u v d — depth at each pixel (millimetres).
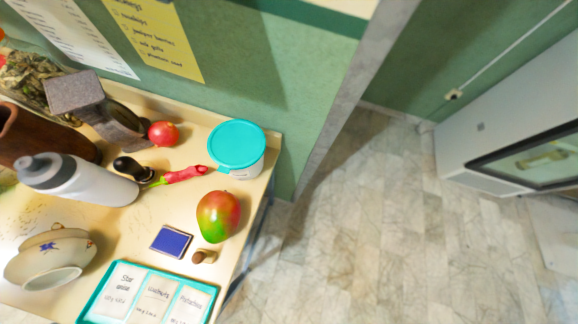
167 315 355
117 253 391
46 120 366
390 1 194
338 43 249
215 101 454
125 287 364
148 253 398
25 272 290
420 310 1143
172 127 470
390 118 1832
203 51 327
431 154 1694
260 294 1082
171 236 406
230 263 408
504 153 1098
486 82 1320
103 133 406
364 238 1293
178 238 406
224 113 491
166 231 409
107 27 342
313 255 1207
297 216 1304
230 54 316
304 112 394
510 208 1542
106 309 347
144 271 379
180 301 365
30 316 929
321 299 1107
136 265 374
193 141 527
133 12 297
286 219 1286
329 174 1479
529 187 1305
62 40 413
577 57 907
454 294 1205
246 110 450
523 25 1012
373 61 254
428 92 1514
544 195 1643
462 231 1402
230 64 336
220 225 369
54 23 372
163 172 478
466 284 1241
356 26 224
